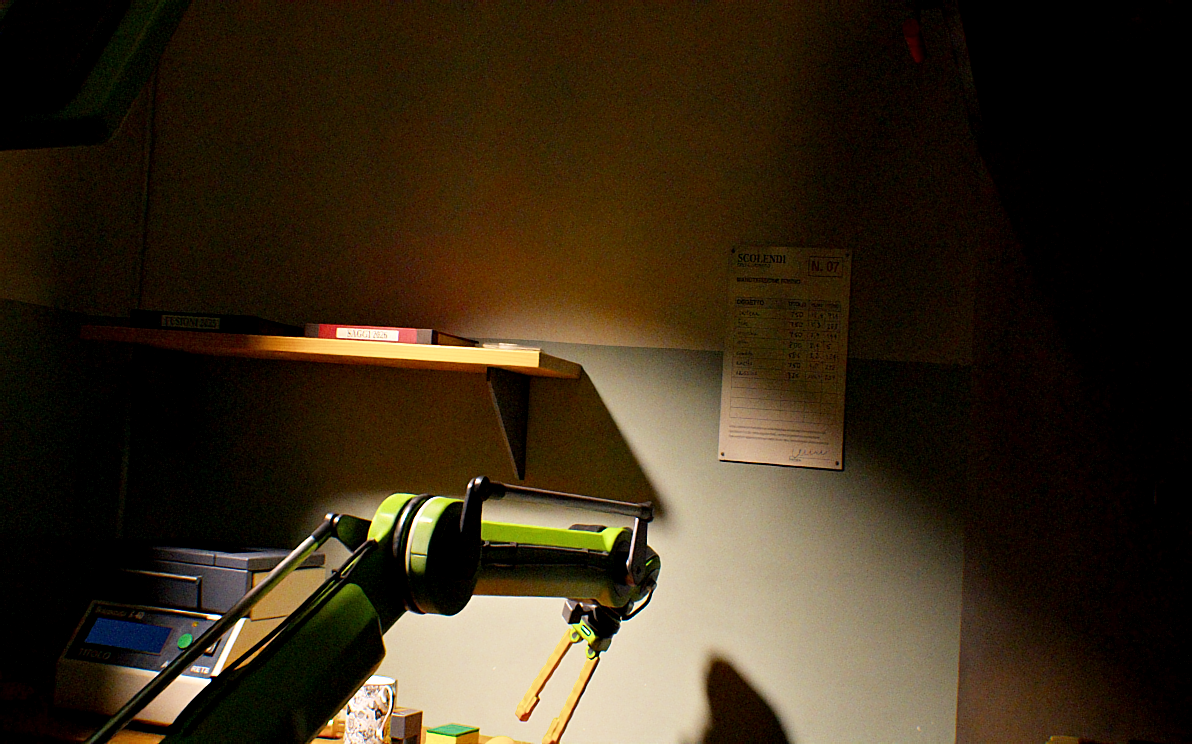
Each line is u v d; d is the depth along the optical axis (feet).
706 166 7.944
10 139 4.741
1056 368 7.255
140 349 8.406
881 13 7.681
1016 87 7.350
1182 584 6.999
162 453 8.979
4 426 8.515
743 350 7.797
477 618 8.216
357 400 8.557
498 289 8.305
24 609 8.740
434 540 5.575
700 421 7.862
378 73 8.652
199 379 8.925
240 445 8.799
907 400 7.505
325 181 8.724
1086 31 7.204
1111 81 7.201
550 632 8.066
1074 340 7.235
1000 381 7.340
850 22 7.732
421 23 8.579
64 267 8.967
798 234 7.751
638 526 6.977
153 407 9.022
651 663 7.864
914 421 7.487
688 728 7.773
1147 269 7.144
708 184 7.933
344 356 7.876
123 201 9.197
